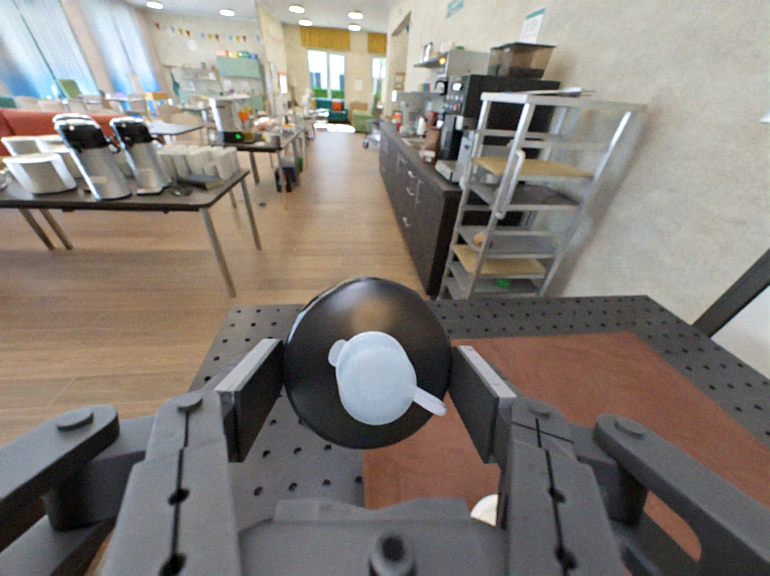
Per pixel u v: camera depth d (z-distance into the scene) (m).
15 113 2.545
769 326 0.763
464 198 1.503
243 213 3.392
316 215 3.483
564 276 1.492
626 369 0.633
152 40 10.563
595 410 0.543
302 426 0.483
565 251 1.374
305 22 9.864
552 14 1.552
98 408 0.059
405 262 2.659
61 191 1.622
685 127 0.947
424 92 3.283
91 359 1.556
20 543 0.050
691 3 0.926
